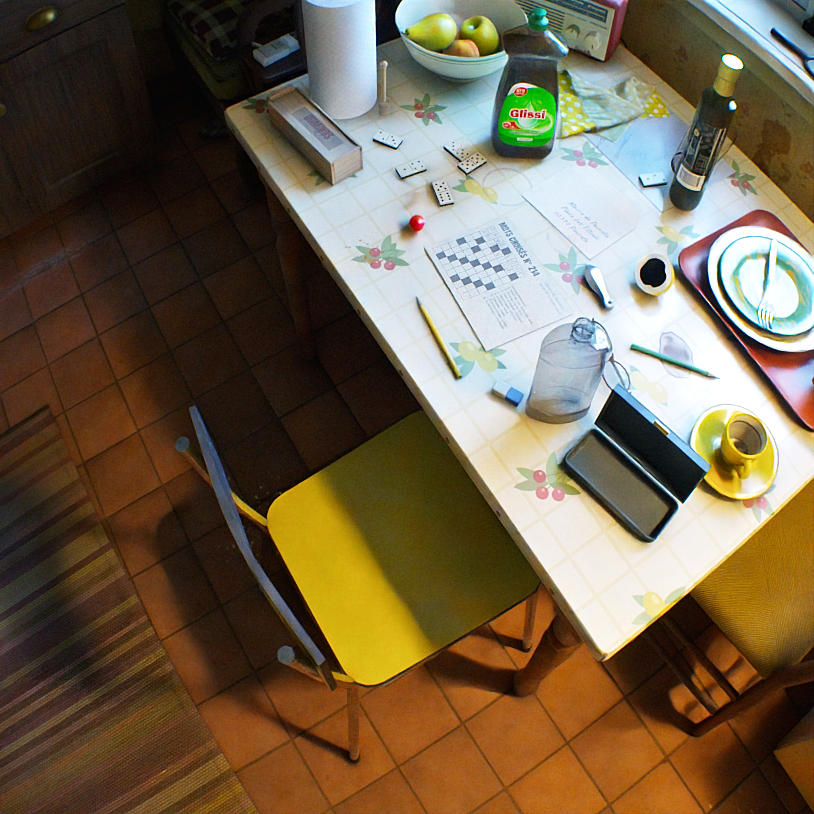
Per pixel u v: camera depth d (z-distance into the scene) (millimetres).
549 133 1221
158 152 2187
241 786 1447
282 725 1522
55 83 1793
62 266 2118
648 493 971
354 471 1311
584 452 1000
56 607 1621
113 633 1599
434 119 1317
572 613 901
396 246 1170
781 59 1150
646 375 1062
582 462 993
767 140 1301
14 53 1647
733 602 1191
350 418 1880
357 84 1260
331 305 2044
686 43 1363
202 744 1488
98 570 1670
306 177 1244
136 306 2044
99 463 1811
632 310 1117
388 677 1141
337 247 1169
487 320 1101
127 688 1539
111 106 1963
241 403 1898
